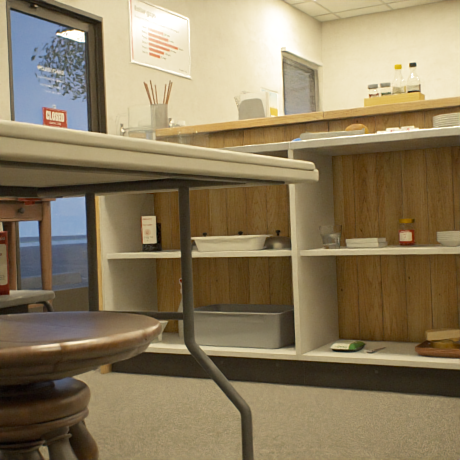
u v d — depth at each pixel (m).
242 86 7.552
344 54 9.301
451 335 2.772
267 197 3.342
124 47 5.865
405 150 3.057
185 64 6.623
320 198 3.075
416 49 8.897
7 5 4.801
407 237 2.842
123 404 2.696
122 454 2.104
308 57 8.892
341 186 3.183
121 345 0.863
